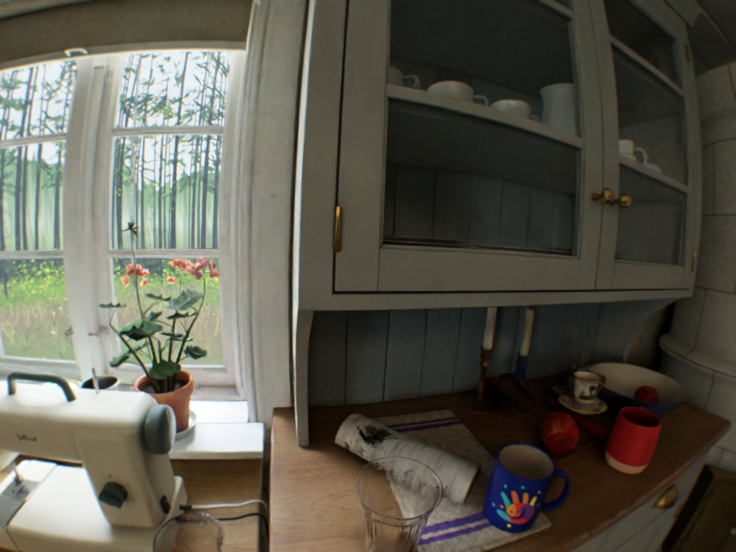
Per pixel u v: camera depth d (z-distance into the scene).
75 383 0.562
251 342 0.624
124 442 0.309
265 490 0.699
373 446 0.484
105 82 0.551
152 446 0.336
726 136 0.551
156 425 0.343
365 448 0.487
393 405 0.686
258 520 0.458
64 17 0.445
